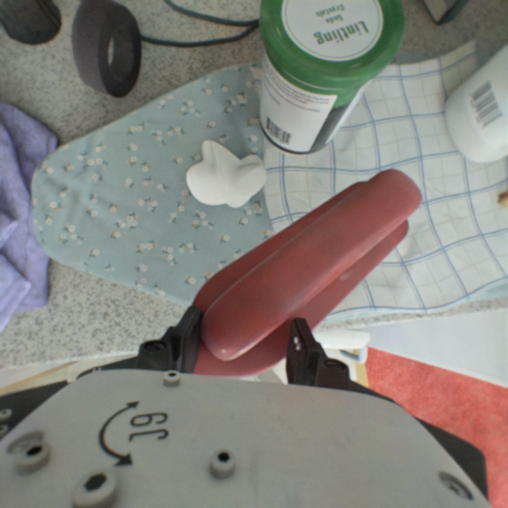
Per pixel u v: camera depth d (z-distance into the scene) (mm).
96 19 272
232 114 307
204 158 256
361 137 315
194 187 255
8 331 302
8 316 295
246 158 274
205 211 288
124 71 338
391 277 296
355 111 322
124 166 287
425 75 336
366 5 202
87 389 74
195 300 169
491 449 1223
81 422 62
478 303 358
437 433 95
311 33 195
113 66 339
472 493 57
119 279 272
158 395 73
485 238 314
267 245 178
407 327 737
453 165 324
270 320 122
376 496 51
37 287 297
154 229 281
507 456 1225
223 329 127
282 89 220
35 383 1093
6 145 299
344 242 130
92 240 273
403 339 757
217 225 287
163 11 377
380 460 60
